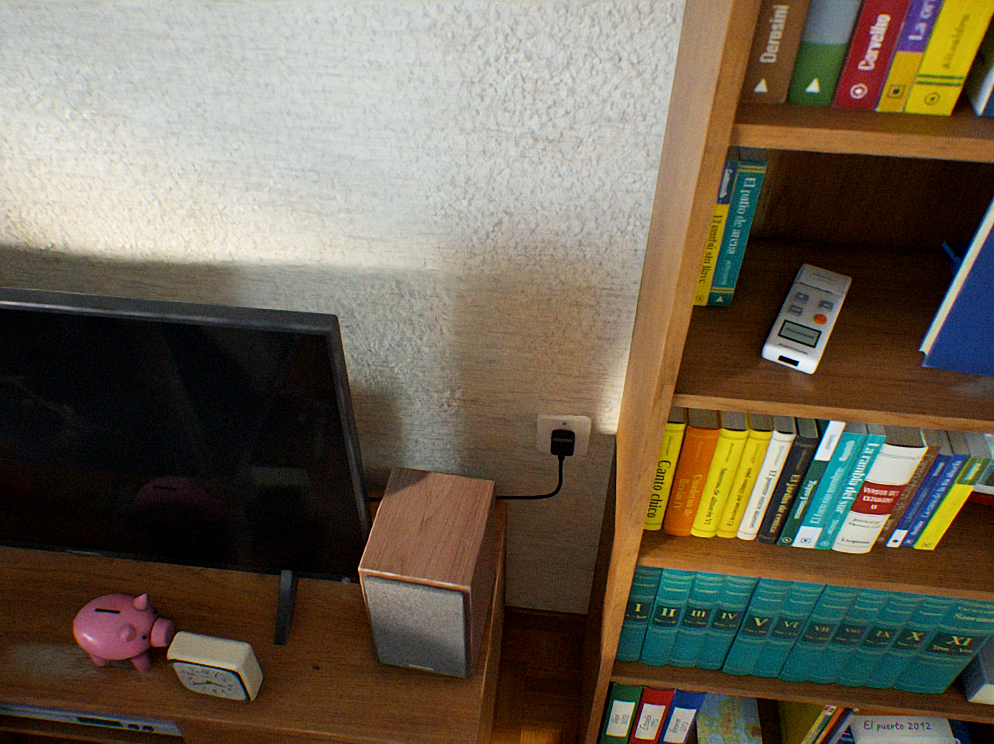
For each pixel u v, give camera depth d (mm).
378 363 1294
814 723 1382
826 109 651
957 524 1086
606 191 1036
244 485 1098
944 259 991
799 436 924
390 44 935
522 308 1183
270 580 1308
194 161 1073
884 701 1254
